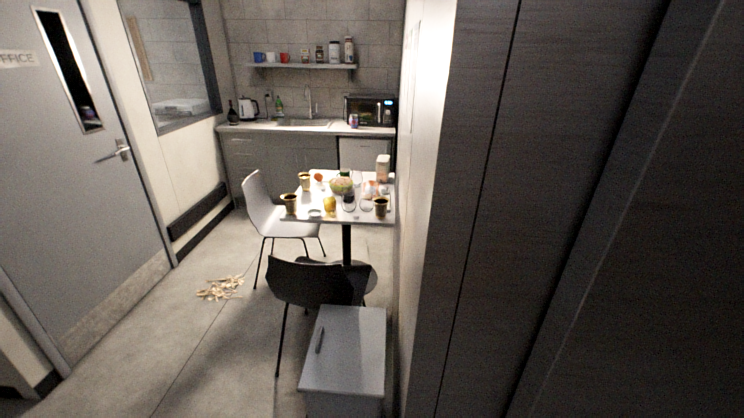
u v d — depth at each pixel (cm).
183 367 175.8
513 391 80.0
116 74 192.1
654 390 62.4
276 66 302.3
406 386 86.6
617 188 46.4
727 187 42.1
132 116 205.6
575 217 55.7
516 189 54.1
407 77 158.1
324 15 299.5
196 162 276.8
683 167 41.3
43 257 156.1
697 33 35.3
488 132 49.9
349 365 109.0
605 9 41.2
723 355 56.6
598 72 44.7
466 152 51.7
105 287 191.9
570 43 43.3
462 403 84.0
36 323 153.1
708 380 59.9
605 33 42.5
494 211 56.4
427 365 77.8
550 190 53.7
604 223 48.8
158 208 231.3
